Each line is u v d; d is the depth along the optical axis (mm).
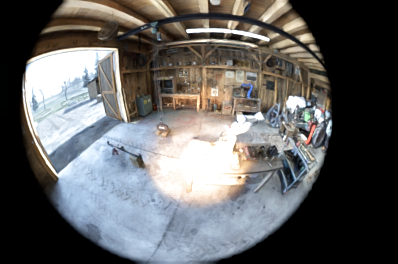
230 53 3620
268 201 629
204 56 4103
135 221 751
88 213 506
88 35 1655
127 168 1870
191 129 3408
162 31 3065
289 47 1628
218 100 4773
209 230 591
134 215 861
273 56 2851
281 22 689
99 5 643
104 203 903
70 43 1094
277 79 3187
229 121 3702
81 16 706
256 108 3774
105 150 2354
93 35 1838
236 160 1018
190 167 1090
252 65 3554
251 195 954
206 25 2314
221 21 2154
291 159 834
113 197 1101
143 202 1145
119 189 1313
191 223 774
